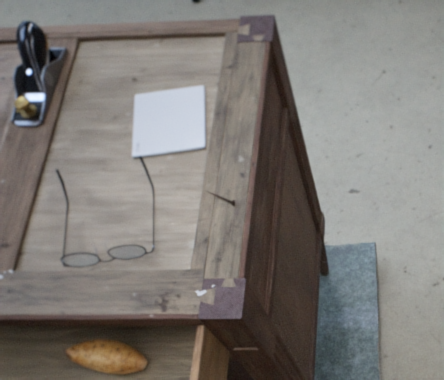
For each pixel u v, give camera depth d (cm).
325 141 199.4
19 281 73.5
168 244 75.3
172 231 76.0
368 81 208.7
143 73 87.2
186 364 81.4
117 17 229.0
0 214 77.8
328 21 221.4
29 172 80.2
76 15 230.8
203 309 70.4
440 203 187.1
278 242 92.8
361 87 207.8
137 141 81.5
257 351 82.5
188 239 75.4
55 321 71.9
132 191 78.9
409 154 195.3
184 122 82.3
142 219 77.0
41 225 77.6
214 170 78.5
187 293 71.5
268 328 84.3
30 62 83.1
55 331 84.5
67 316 71.2
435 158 194.0
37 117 83.0
